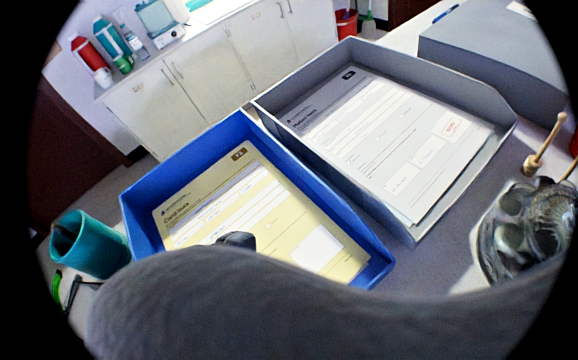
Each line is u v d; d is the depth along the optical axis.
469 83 0.341
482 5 0.425
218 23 1.389
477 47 0.350
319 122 0.430
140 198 0.398
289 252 0.307
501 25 0.373
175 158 0.399
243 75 1.703
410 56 0.397
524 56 0.317
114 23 1.316
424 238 0.279
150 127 1.506
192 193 0.405
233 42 1.524
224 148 0.449
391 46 0.530
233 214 0.361
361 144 0.379
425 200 0.303
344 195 0.344
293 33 1.743
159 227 0.380
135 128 1.449
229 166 0.421
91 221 0.317
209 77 1.563
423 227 0.287
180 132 1.656
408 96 0.416
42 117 1.370
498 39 0.352
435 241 0.279
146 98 1.393
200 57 1.455
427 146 0.348
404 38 0.538
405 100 0.412
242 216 0.355
